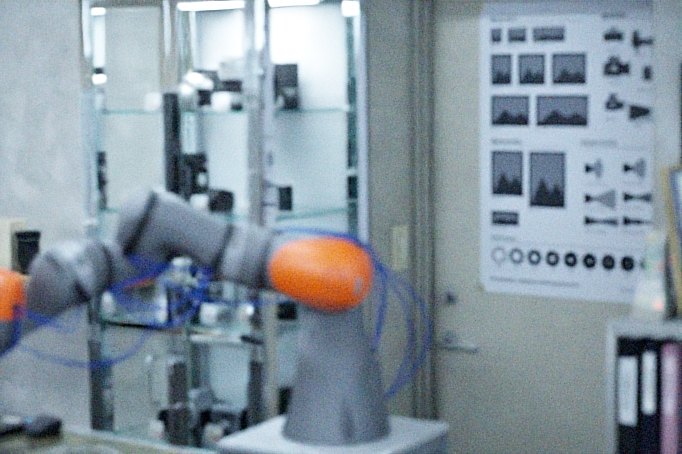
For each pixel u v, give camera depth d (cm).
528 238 397.4
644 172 376.3
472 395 412.0
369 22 390.2
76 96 454.6
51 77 460.2
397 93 402.4
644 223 377.5
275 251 323.1
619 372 319.8
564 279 392.2
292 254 321.5
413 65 406.7
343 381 325.4
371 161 394.0
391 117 400.6
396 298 406.8
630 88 376.5
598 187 384.1
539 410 400.1
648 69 373.2
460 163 407.7
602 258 385.2
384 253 401.0
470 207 407.1
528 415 402.2
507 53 396.1
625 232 380.8
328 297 320.0
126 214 322.5
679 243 317.5
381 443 324.8
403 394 411.9
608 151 381.6
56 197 463.5
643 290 321.6
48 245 467.5
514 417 404.8
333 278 318.5
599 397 389.3
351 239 328.7
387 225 401.5
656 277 320.5
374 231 396.7
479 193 405.1
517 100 395.6
